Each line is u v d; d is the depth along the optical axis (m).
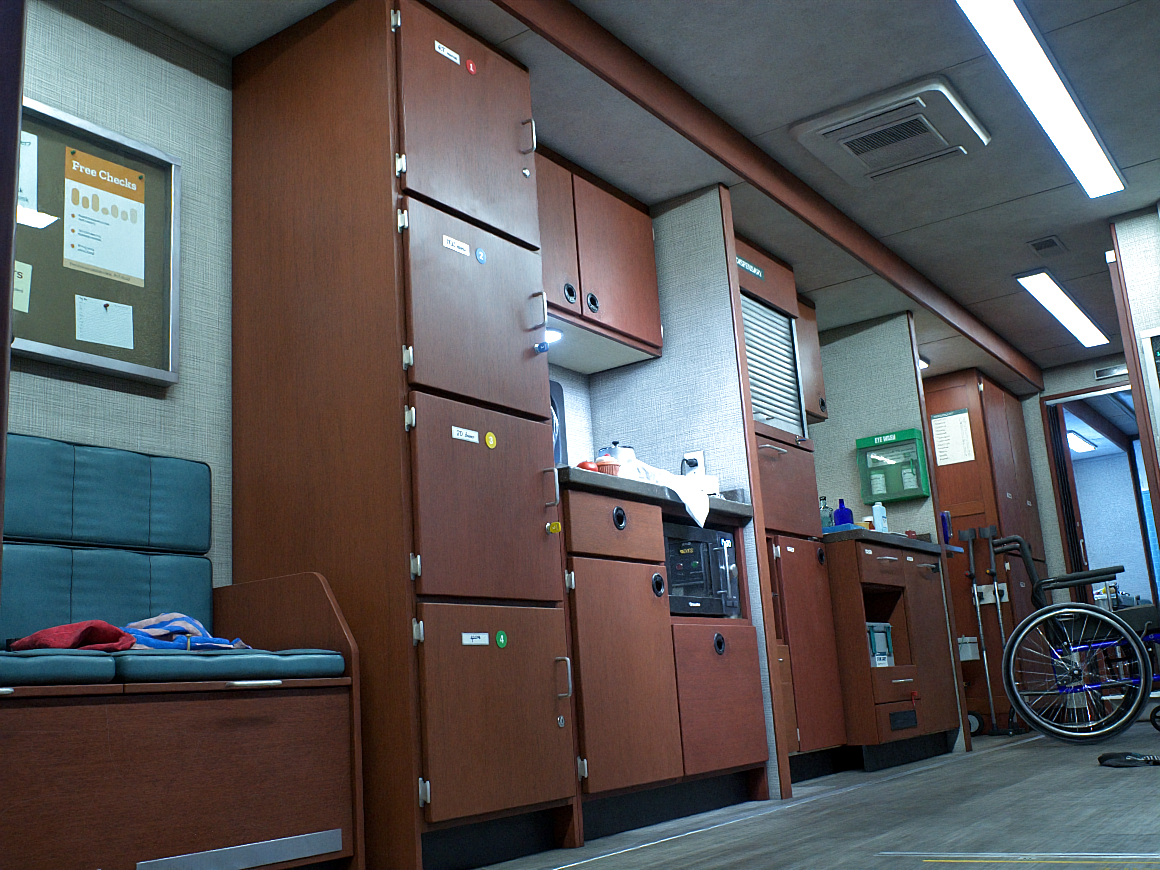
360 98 2.697
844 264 4.830
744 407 3.789
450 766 2.375
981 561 6.414
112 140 2.603
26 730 1.766
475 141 2.856
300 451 2.638
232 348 2.834
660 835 2.836
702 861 2.345
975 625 6.382
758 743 3.500
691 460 3.823
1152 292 4.773
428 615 2.405
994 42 3.435
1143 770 3.551
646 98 3.398
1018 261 5.372
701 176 3.913
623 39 3.334
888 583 4.641
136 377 2.564
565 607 2.844
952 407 6.632
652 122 3.520
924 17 3.325
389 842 2.321
